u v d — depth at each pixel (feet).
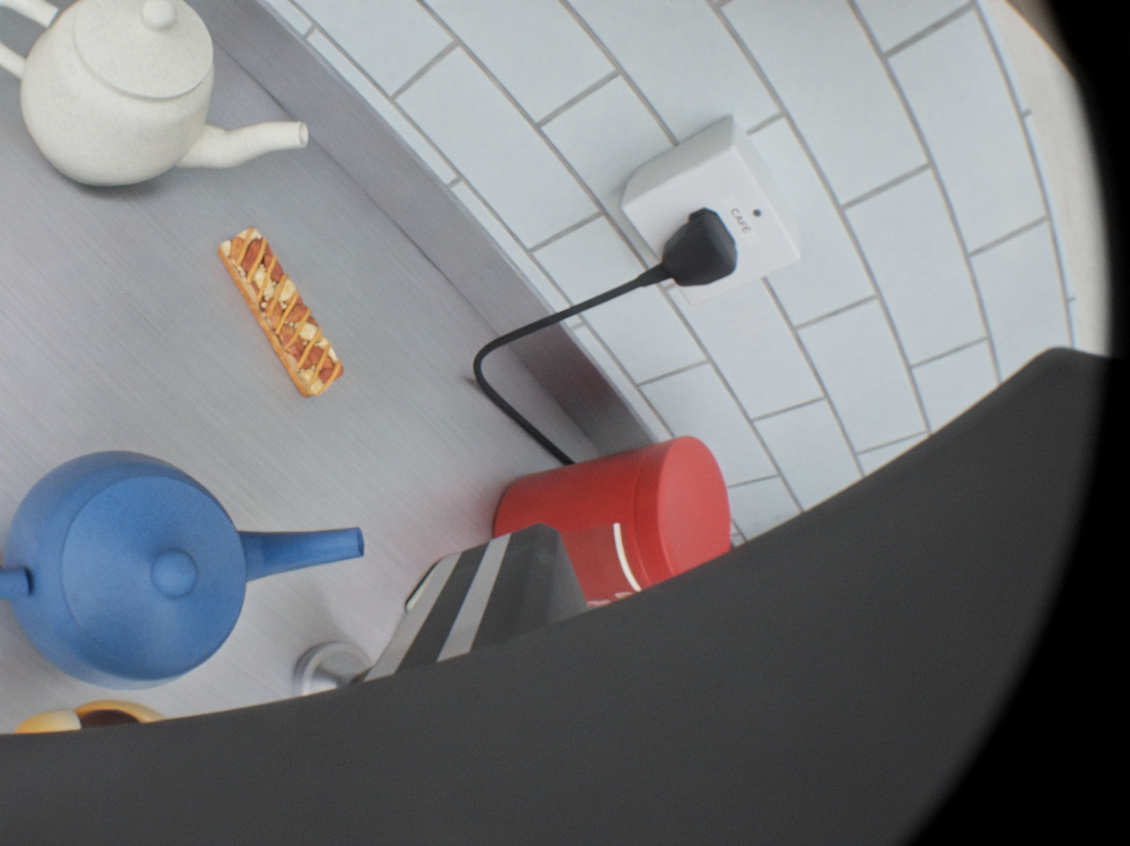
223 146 1.354
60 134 1.169
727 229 1.165
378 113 1.618
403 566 1.491
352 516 1.466
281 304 1.500
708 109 1.174
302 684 1.241
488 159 1.549
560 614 0.209
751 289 1.368
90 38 1.094
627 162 1.358
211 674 1.193
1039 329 0.901
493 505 1.684
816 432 1.487
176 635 0.860
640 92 1.237
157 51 1.135
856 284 1.190
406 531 1.525
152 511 0.902
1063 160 0.705
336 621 1.363
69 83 1.110
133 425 1.282
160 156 1.258
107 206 1.395
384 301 1.703
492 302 1.812
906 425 1.292
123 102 1.133
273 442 1.426
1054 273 0.816
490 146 1.522
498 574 0.235
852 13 0.871
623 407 1.801
